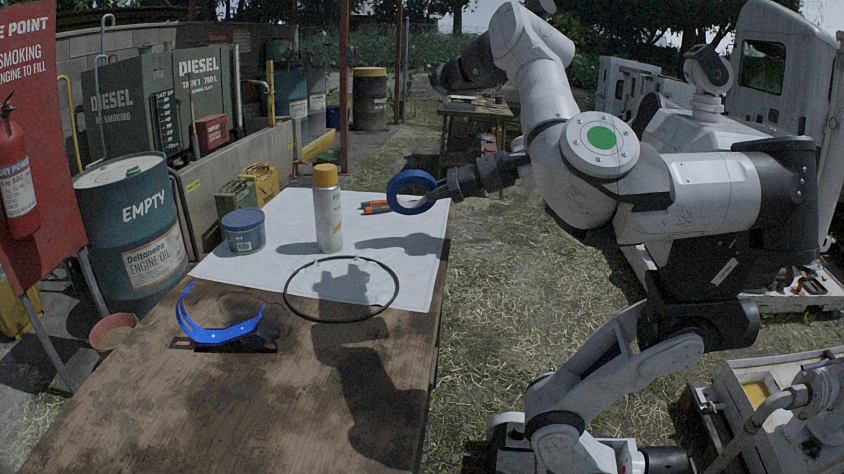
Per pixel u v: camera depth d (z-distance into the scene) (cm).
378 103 602.9
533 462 107.5
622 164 31.3
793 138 29.2
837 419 75.6
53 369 126.5
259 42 500.6
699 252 50.3
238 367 57.2
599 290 232.0
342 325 69.7
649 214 32.5
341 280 82.9
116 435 39.0
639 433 133.1
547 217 331.7
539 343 188.4
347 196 126.4
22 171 78.7
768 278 51.3
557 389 79.7
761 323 186.9
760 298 185.7
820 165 209.9
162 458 38.4
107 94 198.7
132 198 137.3
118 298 146.6
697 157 33.0
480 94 457.3
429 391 127.9
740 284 51.8
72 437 35.1
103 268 139.6
